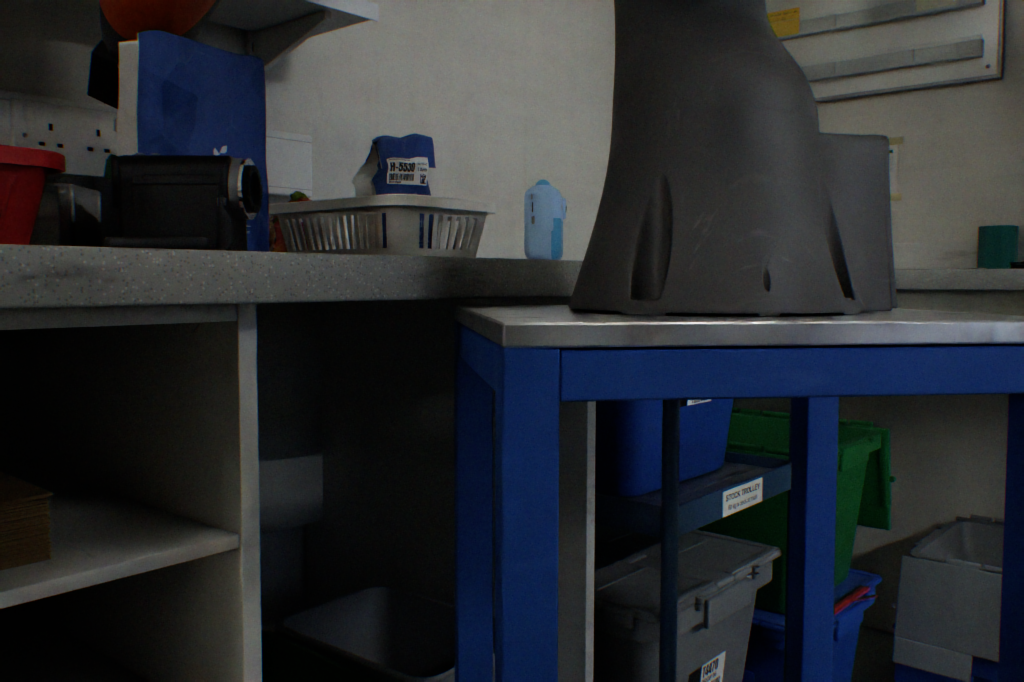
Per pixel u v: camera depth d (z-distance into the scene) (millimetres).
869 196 735
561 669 1160
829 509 966
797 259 669
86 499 864
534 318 616
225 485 758
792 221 676
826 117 2325
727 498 1215
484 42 1807
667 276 671
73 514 809
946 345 616
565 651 1155
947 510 2177
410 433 1328
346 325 1414
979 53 2042
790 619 999
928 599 1767
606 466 1223
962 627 1720
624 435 1200
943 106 2140
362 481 1406
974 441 2130
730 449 1557
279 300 699
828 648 976
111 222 1091
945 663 1727
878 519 1810
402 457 1342
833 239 719
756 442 1918
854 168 734
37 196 681
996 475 2103
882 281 730
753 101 678
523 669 571
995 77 2043
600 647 1220
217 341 756
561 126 2009
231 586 760
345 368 1420
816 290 670
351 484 1424
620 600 1182
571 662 1149
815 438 958
